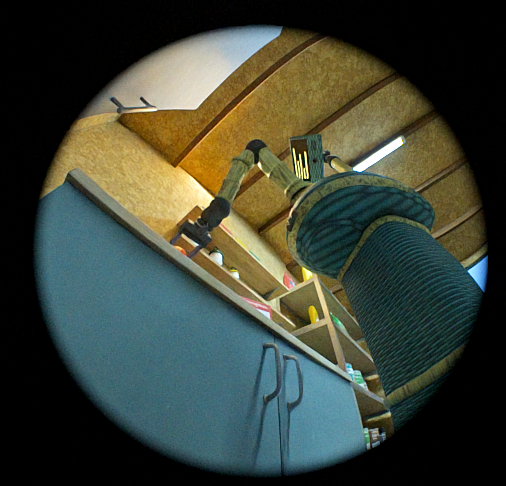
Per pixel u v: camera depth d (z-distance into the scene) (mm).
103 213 327
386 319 397
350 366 1241
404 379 315
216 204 674
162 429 223
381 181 467
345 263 583
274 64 1133
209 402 302
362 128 1654
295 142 1038
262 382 425
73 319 213
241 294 1110
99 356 217
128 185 1032
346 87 1366
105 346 229
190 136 1457
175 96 602
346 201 485
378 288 441
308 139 982
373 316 438
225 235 1249
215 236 1253
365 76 1307
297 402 439
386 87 1382
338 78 1308
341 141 1724
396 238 435
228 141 1550
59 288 215
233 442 288
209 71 630
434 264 346
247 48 674
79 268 251
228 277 1029
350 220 511
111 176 958
